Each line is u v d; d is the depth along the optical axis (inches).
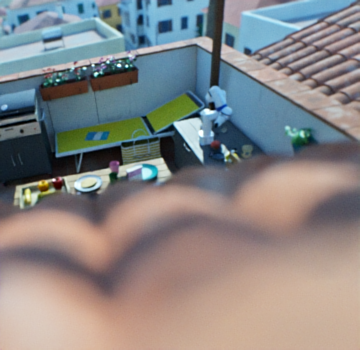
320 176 17.13
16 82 156.92
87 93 163.58
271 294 5.40
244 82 119.04
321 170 18.63
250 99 117.16
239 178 25.24
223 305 5.72
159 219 14.64
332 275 5.31
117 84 155.40
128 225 16.42
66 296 10.03
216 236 10.53
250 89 115.89
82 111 168.77
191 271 8.91
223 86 136.30
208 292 7.61
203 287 7.91
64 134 168.10
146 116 167.58
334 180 15.83
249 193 19.83
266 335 4.64
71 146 156.91
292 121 96.30
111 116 172.01
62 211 26.61
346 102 114.00
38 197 95.68
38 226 17.88
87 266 13.56
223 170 30.55
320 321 4.43
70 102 165.36
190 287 8.18
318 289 5.06
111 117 172.34
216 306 5.82
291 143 90.06
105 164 163.13
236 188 23.42
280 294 5.30
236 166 40.05
